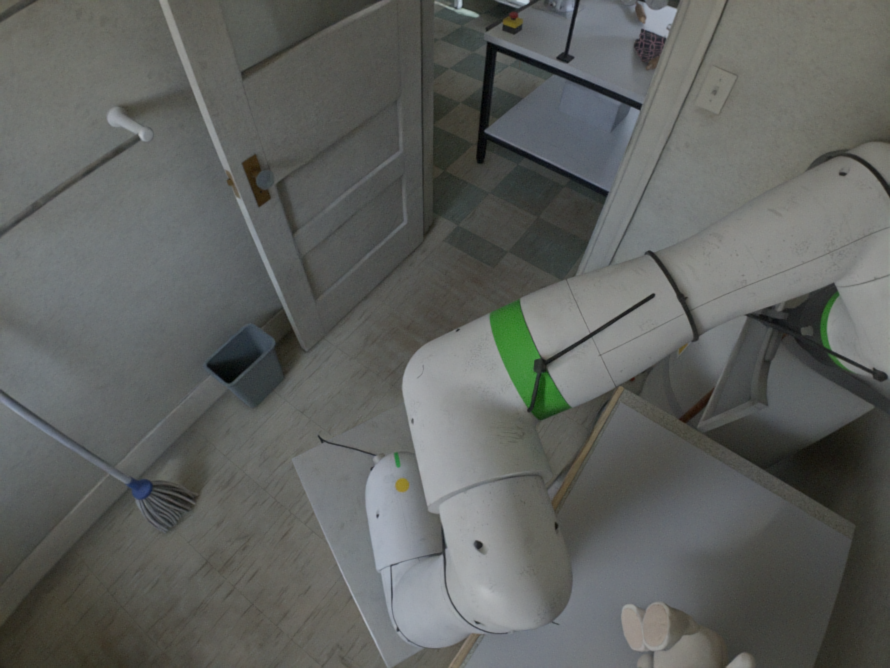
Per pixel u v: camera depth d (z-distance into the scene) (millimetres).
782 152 1176
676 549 855
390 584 735
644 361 441
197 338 1685
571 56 2062
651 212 1552
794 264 392
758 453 1181
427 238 2458
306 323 1941
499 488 419
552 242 2473
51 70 882
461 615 435
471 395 455
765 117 1143
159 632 1466
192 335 1656
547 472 450
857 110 998
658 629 650
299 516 1706
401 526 758
